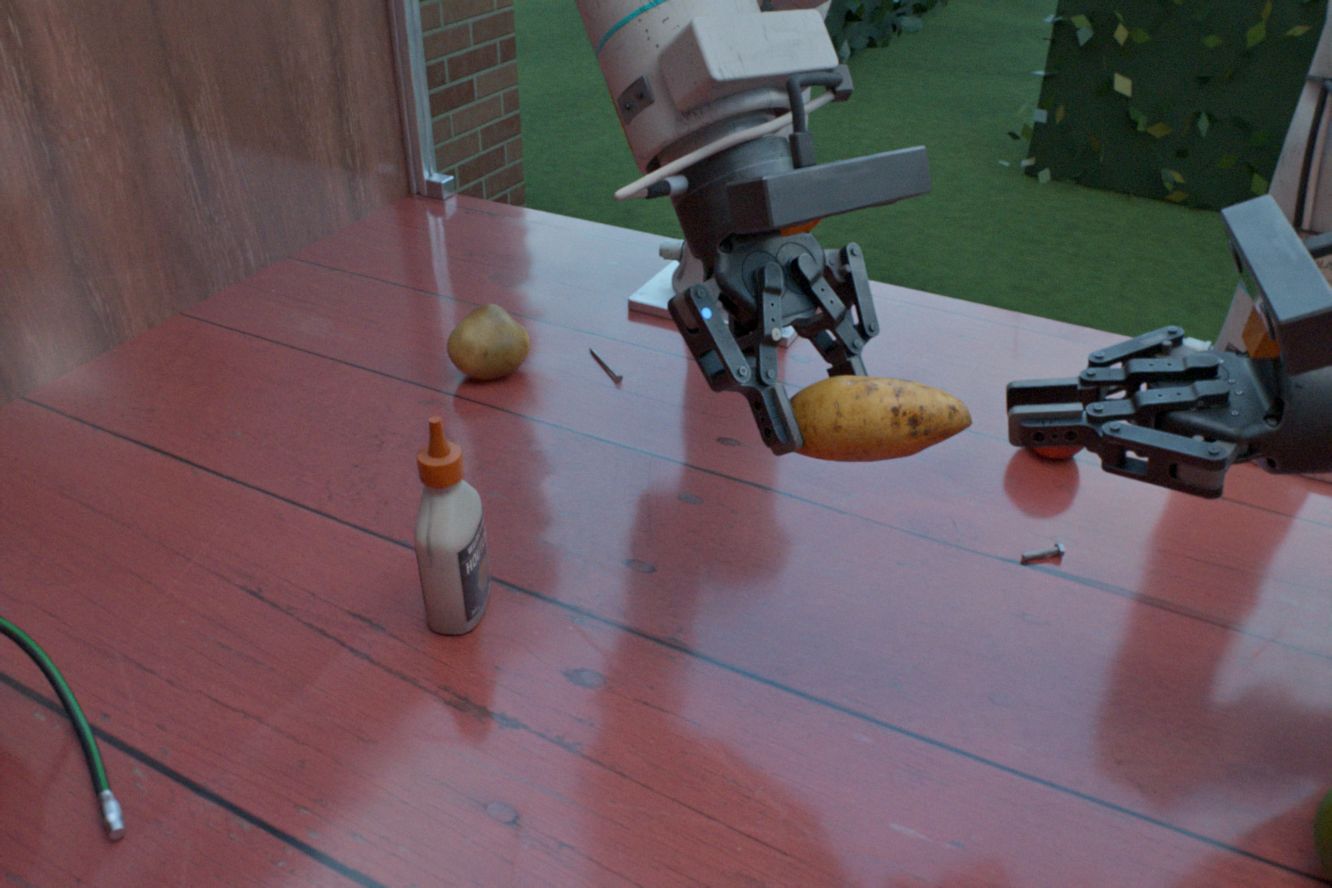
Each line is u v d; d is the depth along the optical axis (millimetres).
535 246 1321
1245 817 620
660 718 686
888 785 642
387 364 1070
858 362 611
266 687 704
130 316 1106
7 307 975
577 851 602
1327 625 759
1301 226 856
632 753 662
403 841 606
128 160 1052
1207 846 603
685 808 627
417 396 1019
